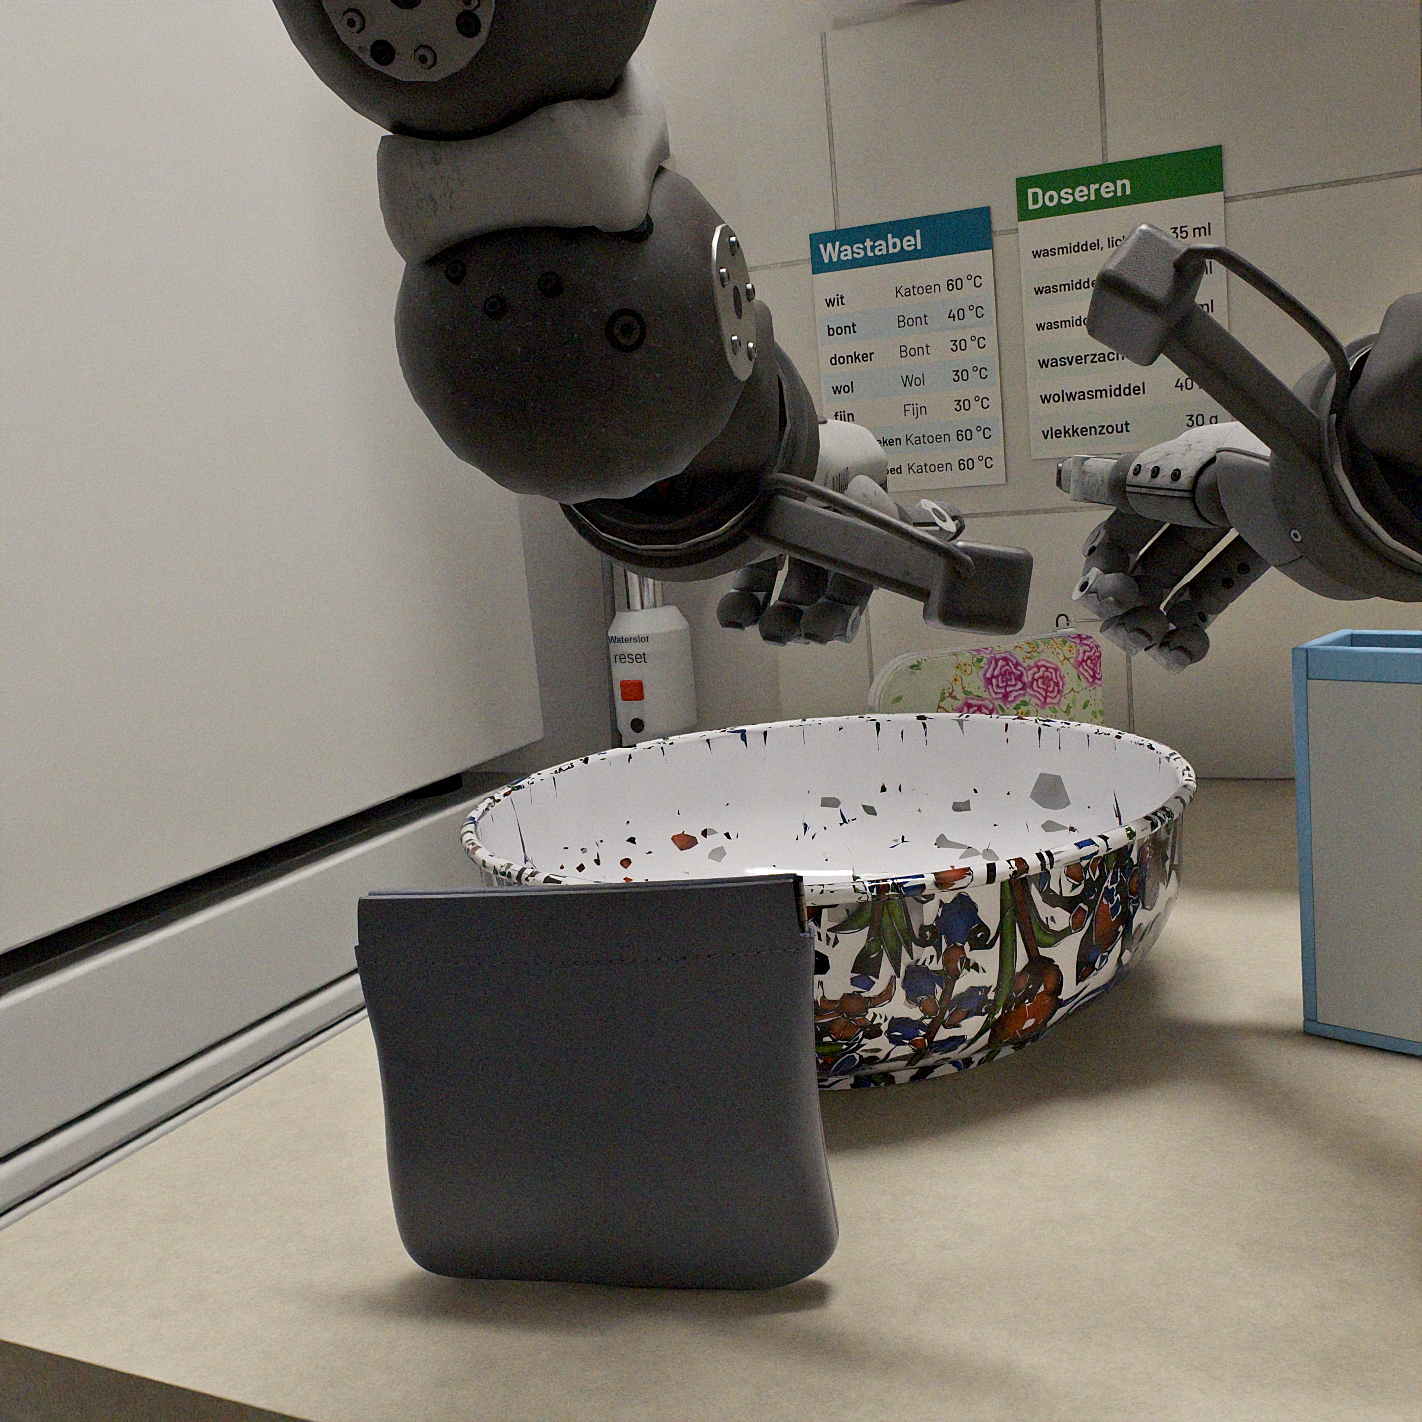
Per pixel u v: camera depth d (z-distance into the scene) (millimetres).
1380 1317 345
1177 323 336
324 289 769
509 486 307
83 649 637
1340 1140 427
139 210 664
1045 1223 398
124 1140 655
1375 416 344
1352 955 481
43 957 657
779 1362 350
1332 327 767
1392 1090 454
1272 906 624
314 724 761
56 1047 625
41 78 620
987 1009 454
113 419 651
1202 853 704
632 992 366
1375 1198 396
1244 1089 464
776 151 876
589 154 264
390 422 815
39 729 617
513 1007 373
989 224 830
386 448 812
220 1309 394
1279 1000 528
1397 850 465
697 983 363
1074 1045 507
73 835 632
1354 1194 398
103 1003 646
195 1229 438
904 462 877
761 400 333
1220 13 762
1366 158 746
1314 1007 494
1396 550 359
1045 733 634
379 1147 480
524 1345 366
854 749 680
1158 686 839
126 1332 388
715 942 361
